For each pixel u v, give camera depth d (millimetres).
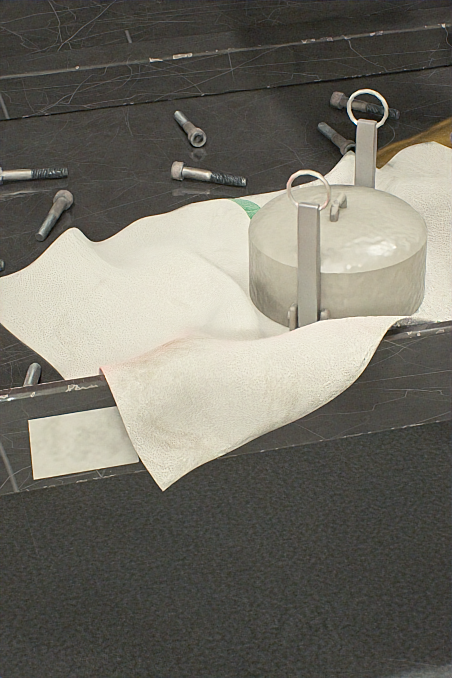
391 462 1821
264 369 1190
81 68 1688
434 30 1767
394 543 1705
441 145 1628
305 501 1766
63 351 1328
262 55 1731
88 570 1678
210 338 1211
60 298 1396
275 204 1388
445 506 1755
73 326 1359
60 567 1682
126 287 1382
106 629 1604
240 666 1559
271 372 1190
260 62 1734
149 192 1558
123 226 1504
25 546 1711
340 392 1205
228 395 1192
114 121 1690
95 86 1701
